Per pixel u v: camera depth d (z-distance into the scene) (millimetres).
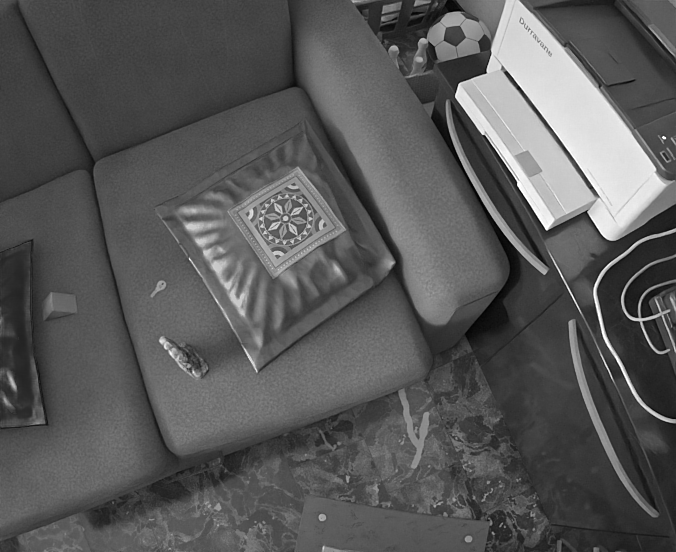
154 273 1057
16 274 992
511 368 1157
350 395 992
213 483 1309
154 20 952
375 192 1023
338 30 1116
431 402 1390
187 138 1181
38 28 856
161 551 1237
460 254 937
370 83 1056
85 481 905
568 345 875
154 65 1057
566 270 791
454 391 1400
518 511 1282
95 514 1264
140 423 951
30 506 885
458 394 1397
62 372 972
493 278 937
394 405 1387
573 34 705
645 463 690
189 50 1056
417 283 977
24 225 1099
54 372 971
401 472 1325
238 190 1032
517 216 901
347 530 1260
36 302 1029
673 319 715
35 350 989
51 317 1004
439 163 994
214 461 1330
